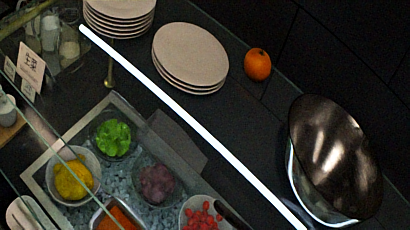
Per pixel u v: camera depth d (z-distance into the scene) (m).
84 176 1.159
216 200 0.608
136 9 0.780
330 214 0.513
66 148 1.208
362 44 0.662
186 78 0.716
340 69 0.742
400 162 0.698
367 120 0.736
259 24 0.873
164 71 0.732
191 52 0.773
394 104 0.654
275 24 0.834
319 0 0.702
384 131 0.706
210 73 0.739
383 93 0.669
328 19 0.707
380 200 0.522
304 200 0.554
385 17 0.585
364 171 0.604
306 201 0.549
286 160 0.586
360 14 0.633
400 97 0.632
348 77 0.733
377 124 0.716
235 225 0.587
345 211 0.602
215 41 0.800
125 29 0.779
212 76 0.732
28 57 0.689
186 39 0.797
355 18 0.648
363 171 0.607
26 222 1.062
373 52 0.647
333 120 0.656
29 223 1.062
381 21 0.598
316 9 0.720
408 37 0.558
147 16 0.784
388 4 0.566
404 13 0.543
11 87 1.354
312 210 0.546
